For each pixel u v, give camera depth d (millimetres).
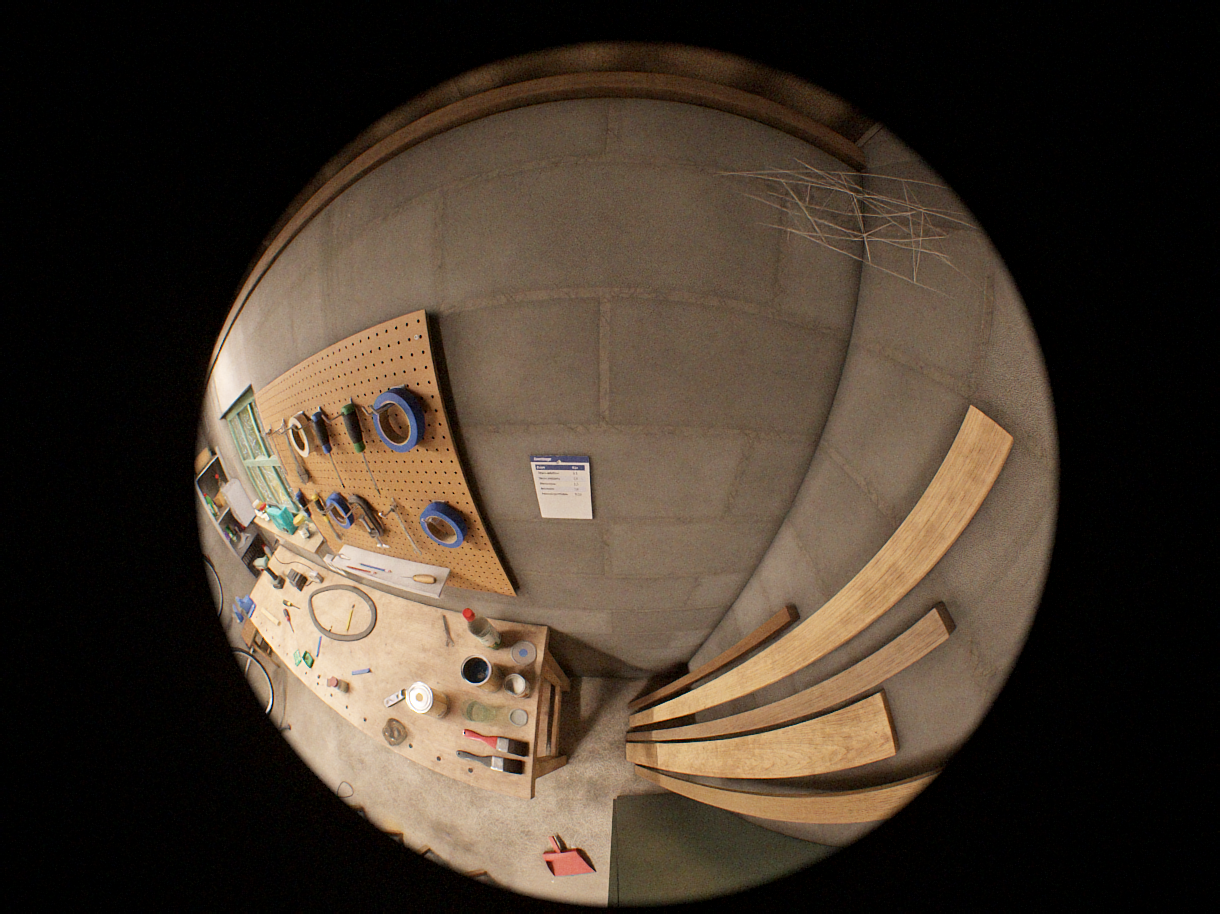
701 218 247
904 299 189
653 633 931
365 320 276
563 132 154
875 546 294
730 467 485
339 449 395
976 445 115
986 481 100
